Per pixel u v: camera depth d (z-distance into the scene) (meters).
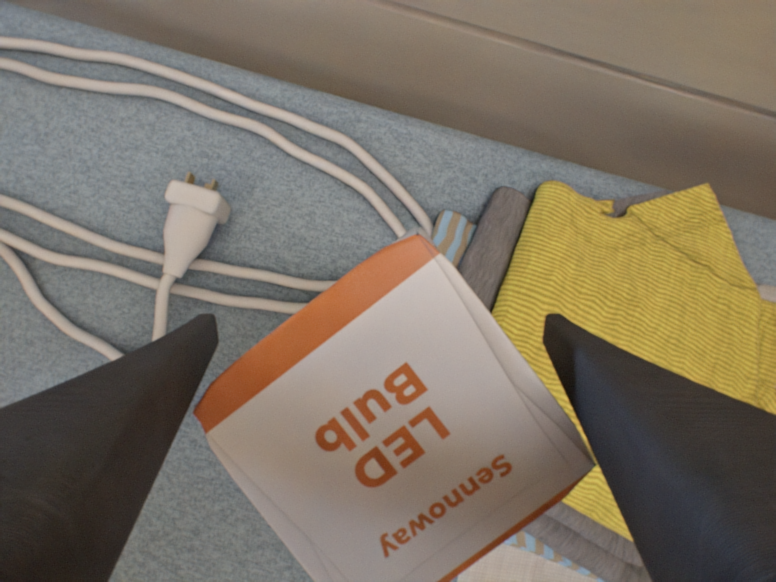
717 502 0.066
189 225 0.278
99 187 0.301
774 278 0.311
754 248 0.312
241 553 0.284
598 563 0.269
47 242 0.297
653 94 0.291
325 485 0.108
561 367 0.117
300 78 0.383
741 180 0.355
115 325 0.294
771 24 0.223
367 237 0.304
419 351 0.106
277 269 0.300
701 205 0.310
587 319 0.274
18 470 0.070
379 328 0.106
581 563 0.270
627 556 0.273
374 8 0.285
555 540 0.270
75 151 0.303
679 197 0.309
